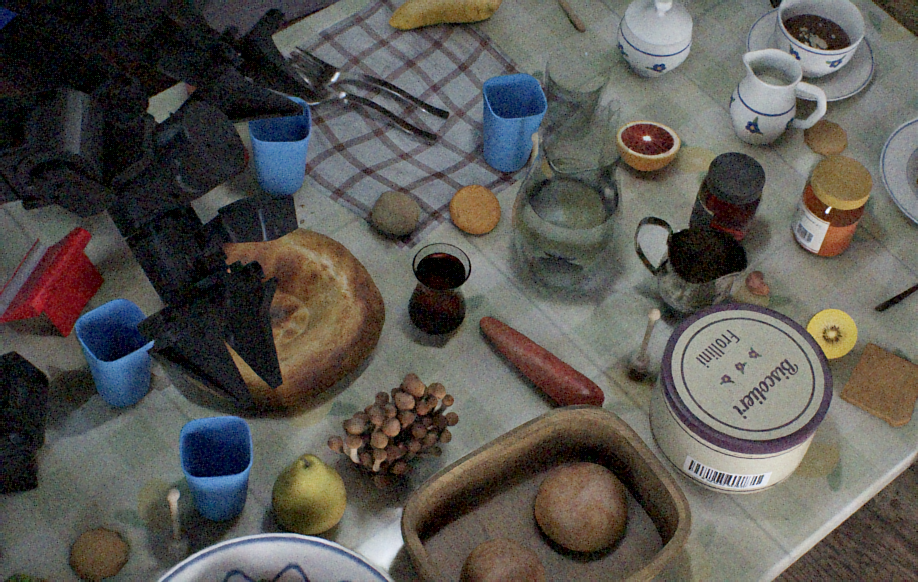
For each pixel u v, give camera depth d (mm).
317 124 1906
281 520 1586
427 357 1747
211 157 1248
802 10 2044
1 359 1501
